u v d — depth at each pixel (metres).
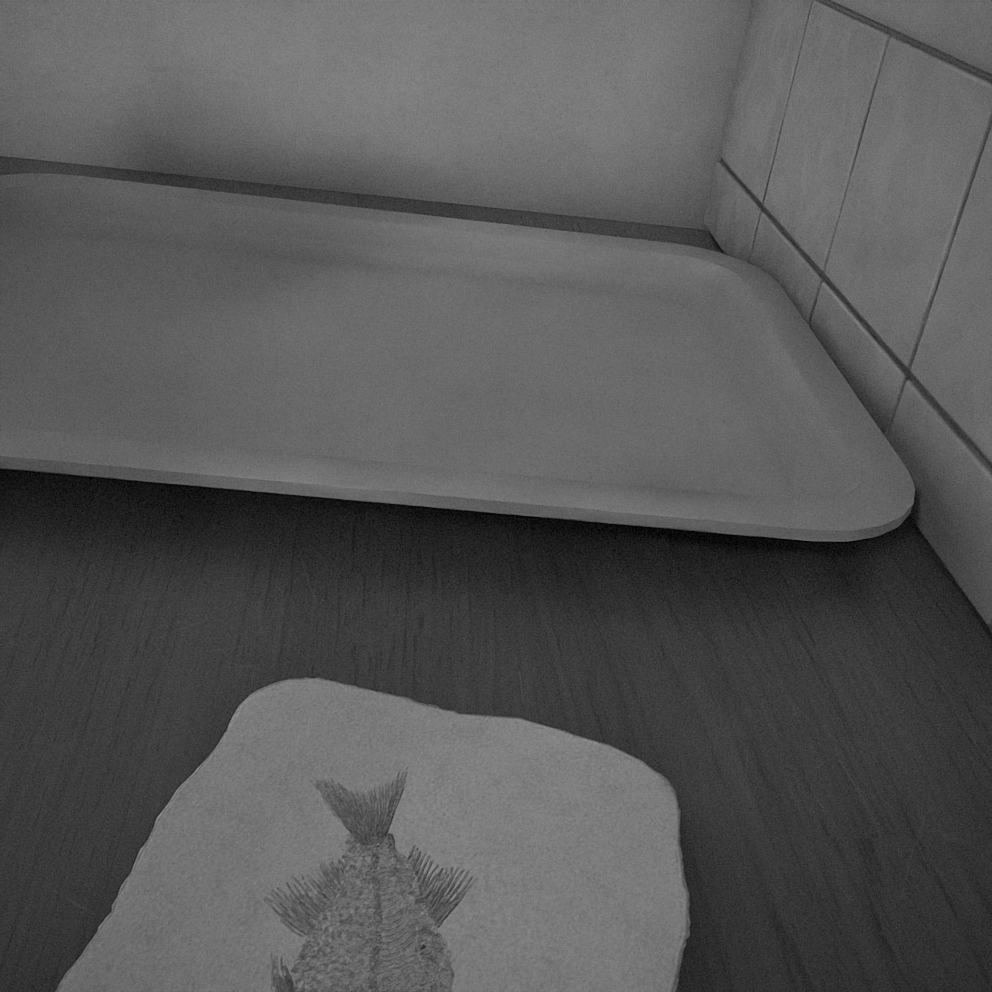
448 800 0.250
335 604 0.320
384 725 0.268
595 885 0.235
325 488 0.334
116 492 0.356
